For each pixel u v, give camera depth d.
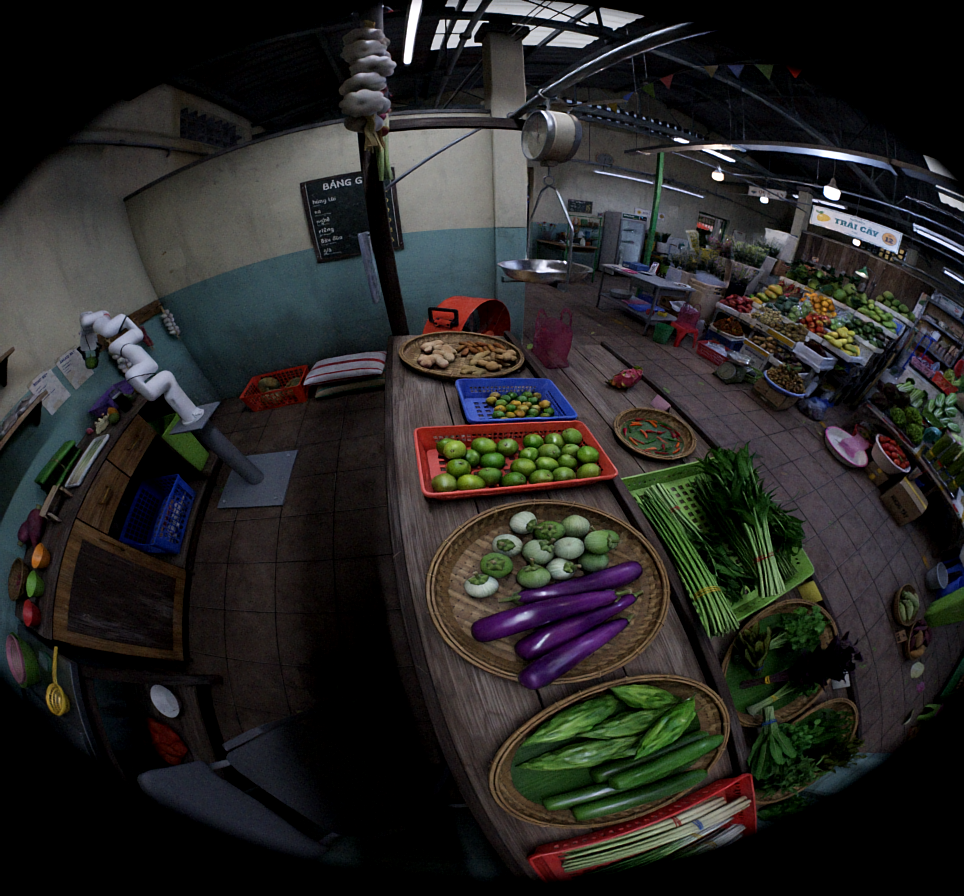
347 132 0.762
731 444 1.688
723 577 0.449
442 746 0.210
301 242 1.376
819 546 1.064
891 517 1.047
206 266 1.259
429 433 0.631
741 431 1.780
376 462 1.649
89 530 0.528
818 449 1.616
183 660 0.618
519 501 0.535
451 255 1.712
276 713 0.583
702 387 2.173
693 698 0.245
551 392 0.816
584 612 0.380
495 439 0.679
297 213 1.190
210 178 0.714
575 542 0.459
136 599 0.603
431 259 1.712
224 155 0.601
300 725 0.372
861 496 1.245
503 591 0.435
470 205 1.410
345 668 0.824
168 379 0.871
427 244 1.610
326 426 1.885
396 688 0.774
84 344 0.645
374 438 1.791
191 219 0.915
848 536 1.058
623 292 3.309
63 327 0.545
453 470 0.569
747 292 2.838
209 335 1.700
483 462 0.608
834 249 2.053
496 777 0.150
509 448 0.632
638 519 0.544
